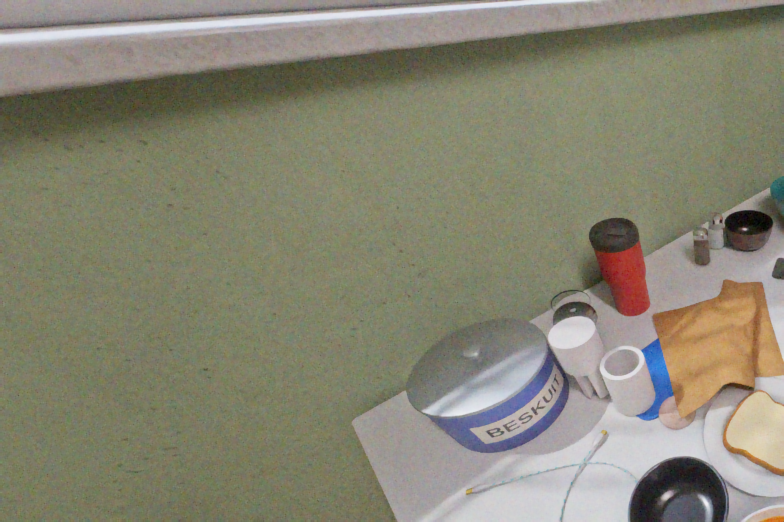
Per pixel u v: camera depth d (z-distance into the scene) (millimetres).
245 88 359
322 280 466
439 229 535
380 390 577
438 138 486
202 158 359
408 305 551
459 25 422
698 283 782
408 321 561
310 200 426
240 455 486
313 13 383
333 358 512
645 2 565
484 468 499
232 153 371
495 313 660
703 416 556
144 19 338
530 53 518
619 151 694
